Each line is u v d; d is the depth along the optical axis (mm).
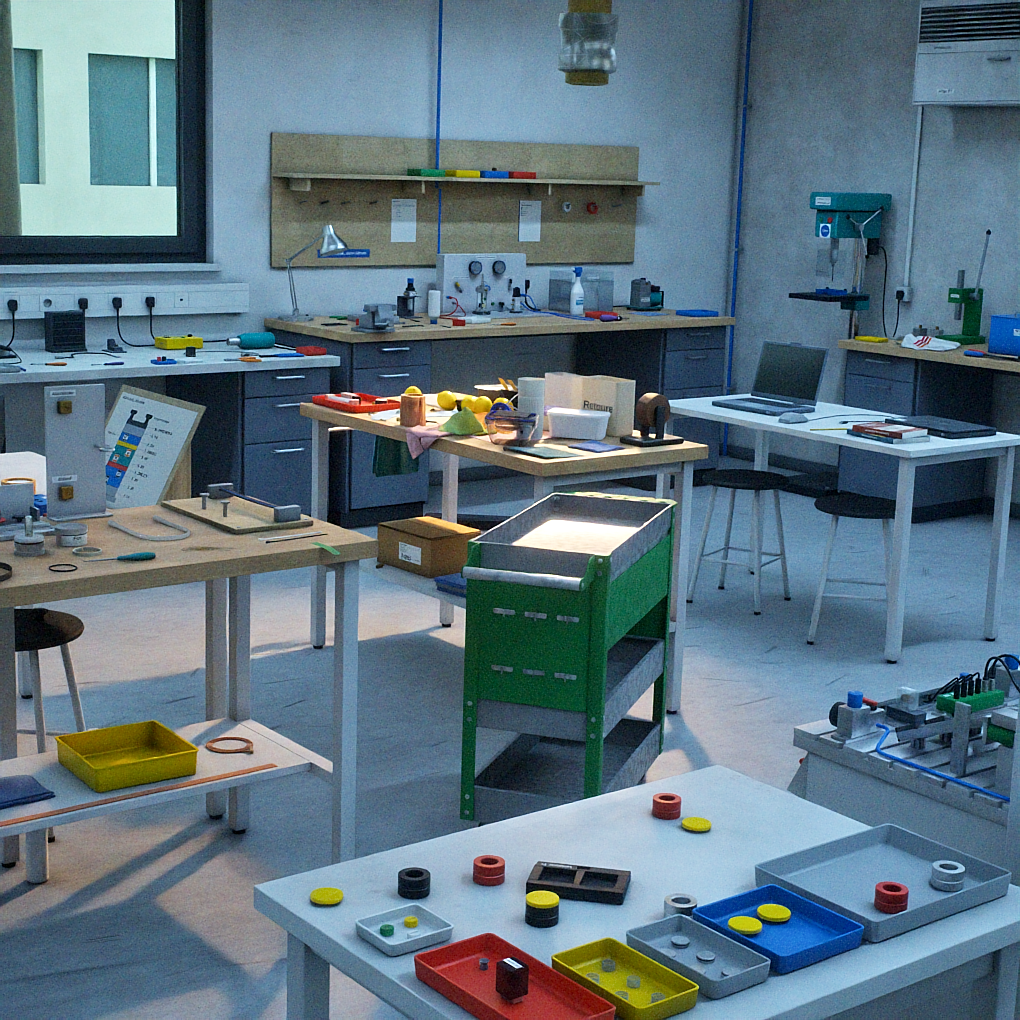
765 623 6583
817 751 2795
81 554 3618
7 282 7530
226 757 4068
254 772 3976
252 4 8010
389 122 8573
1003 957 2178
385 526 6009
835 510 6215
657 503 4757
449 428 5364
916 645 6349
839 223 8936
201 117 8028
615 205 9510
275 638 6164
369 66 8448
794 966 1969
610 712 4280
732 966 1973
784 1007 1888
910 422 6358
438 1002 1873
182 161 7998
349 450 7890
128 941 3790
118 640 6077
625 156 9519
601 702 4172
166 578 3557
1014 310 8657
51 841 4309
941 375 8464
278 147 8200
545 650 4198
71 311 7566
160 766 3891
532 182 8929
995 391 8791
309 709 5394
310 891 2142
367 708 5422
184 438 4365
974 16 8336
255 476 7590
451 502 6289
